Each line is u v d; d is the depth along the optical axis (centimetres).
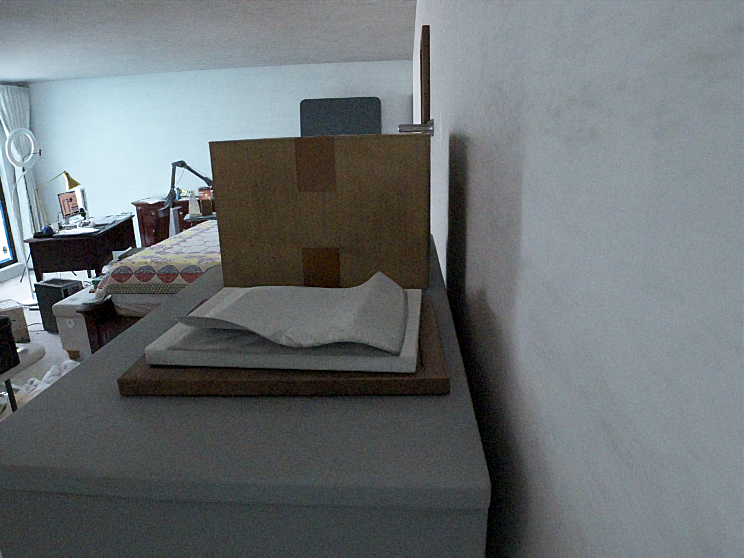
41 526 33.2
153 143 654.0
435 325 48.3
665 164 13.4
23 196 644.5
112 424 35.8
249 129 640.9
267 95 627.6
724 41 10.5
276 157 61.9
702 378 11.7
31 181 656.0
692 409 12.1
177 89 632.5
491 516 43.5
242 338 42.0
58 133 658.3
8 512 33.1
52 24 337.6
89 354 398.2
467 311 61.8
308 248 64.6
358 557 31.9
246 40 443.1
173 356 40.8
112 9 311.0
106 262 518.9
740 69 10.1
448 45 84.2
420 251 63.1
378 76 612.6
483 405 48.6
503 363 38.1
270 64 603.2
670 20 12.8
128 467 31.0
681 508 12.5
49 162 670.4
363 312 43.2
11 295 561.2
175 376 39.5
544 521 26.1
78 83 638.0
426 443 32.8
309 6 332.1
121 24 353.7
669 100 13.1
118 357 47.0
